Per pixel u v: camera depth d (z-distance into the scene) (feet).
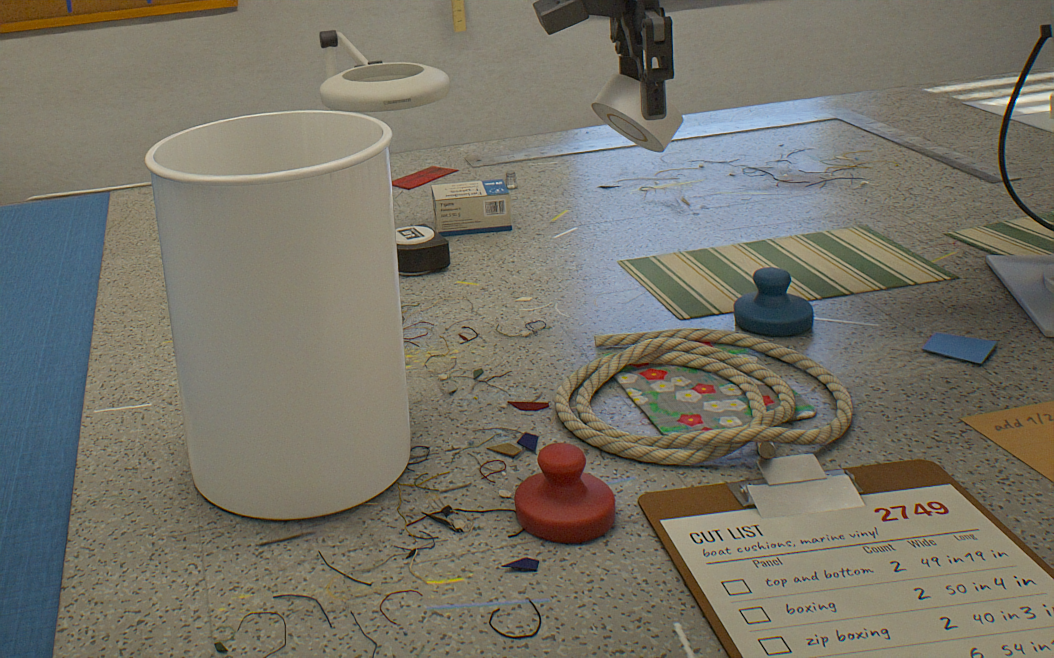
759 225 4.810
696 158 5.748
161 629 2.723
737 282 4.275
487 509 3.060
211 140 3.508
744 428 3.134
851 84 10.364
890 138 5.730
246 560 2.947
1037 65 10.558
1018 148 5.429
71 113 9.574
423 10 9.820
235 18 9.639
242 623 2.715
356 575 2.847
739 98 10.254
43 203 6.055
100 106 9.595
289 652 2.605
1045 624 2.445
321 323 3.016
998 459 3.056
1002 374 3.471
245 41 9.673
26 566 3.004
